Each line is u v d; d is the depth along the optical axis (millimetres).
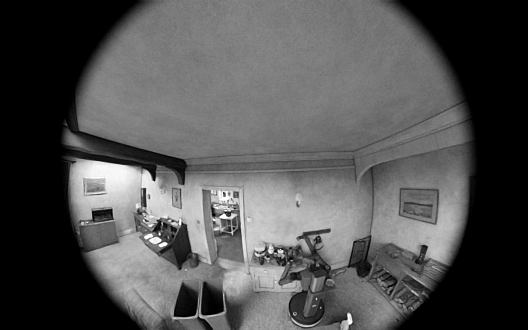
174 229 1523
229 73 307
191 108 470
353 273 985
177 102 389
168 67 192
